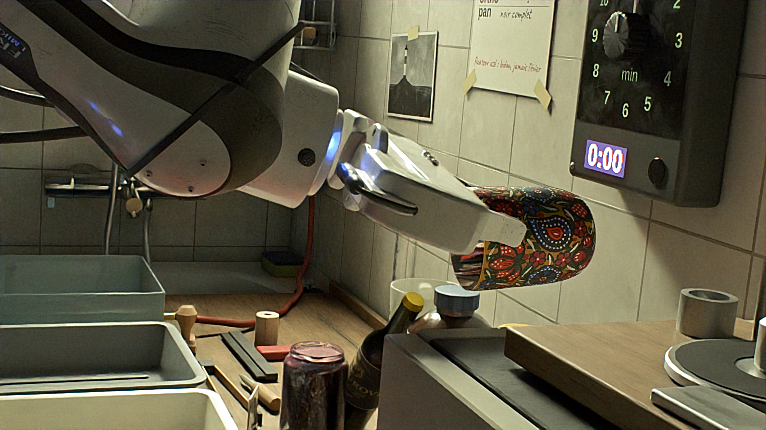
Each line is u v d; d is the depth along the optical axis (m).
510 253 0.730
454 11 1.466
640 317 1.046
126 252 2.093
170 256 2.127
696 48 0.895
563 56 1.191
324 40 2.014
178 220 2.119
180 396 1.158
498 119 1.337
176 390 1.164
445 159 1.486
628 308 1.065
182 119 0.527
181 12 0.552
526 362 0.506
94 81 0.523
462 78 1.438
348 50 1.883
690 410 0.405
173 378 1.319
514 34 1.297
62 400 1.115
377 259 1.731
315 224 2.049
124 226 2.082
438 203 0.644
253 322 1.634
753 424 0.394
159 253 2.117
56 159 2.011
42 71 0.526
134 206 1.911
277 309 1.762
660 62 0.939
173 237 2.121
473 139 1.403
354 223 1.839
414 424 0.528
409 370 0.535
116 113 0.531
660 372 0.469
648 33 0.956
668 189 0.926
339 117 0.702
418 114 1.575
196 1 0.557
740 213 0.911
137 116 0.529
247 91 0.535
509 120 1.309
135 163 0.551
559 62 1.199
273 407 1.292
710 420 0.395
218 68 0.530
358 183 0.640
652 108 0.949
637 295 1.051
